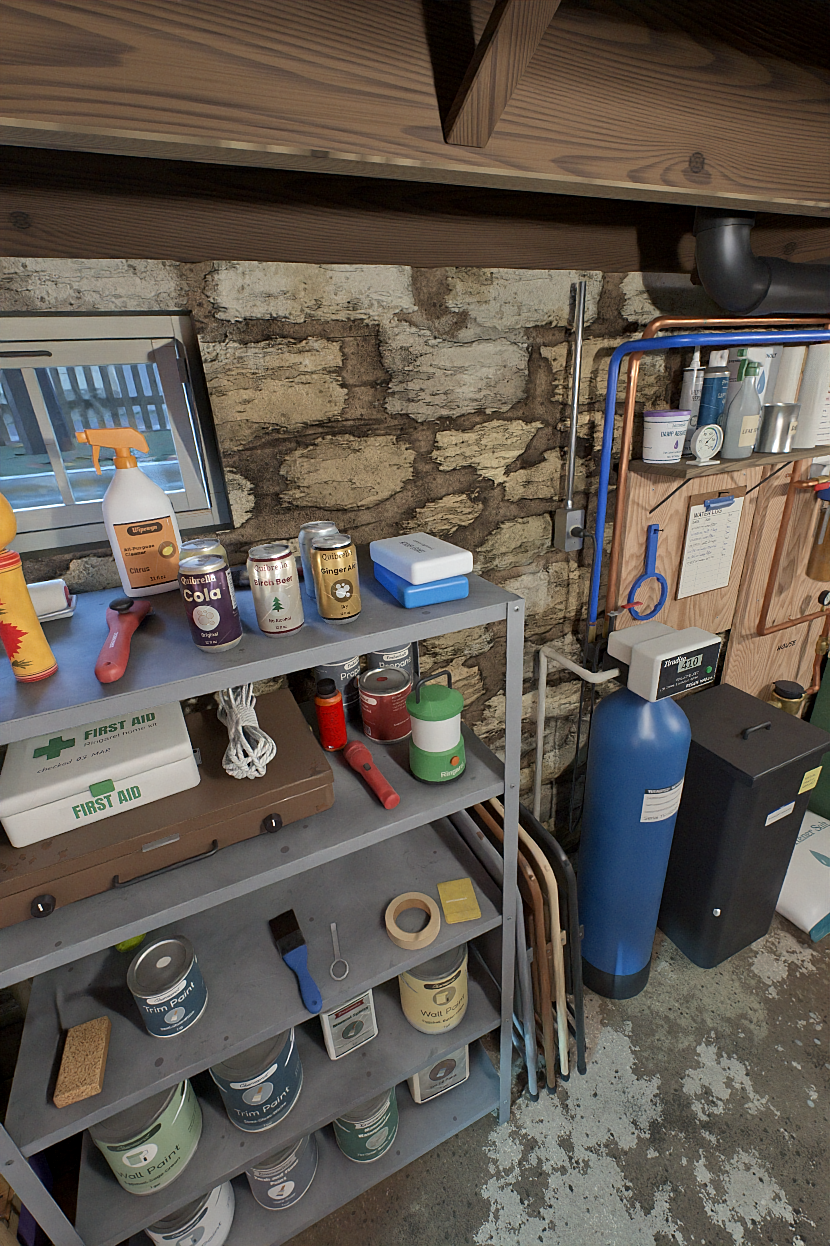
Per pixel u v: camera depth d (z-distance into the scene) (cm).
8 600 63.5
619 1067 155.2
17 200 80.6
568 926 127.4
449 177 62.2
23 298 86.0
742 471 157.3
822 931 183.9
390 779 99.4
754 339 112.4
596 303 127.8
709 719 167.8
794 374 145.0
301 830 89.1
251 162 54.9
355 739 111.4
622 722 136.7
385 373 112.7
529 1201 131.0
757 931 183.9
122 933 75.1
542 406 131.8
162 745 83.6
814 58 73.6
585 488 143.8
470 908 113.0
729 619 180.0
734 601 177.6
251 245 94.6
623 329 133.1
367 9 51.8
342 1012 115.0
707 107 69.6
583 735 181.1
